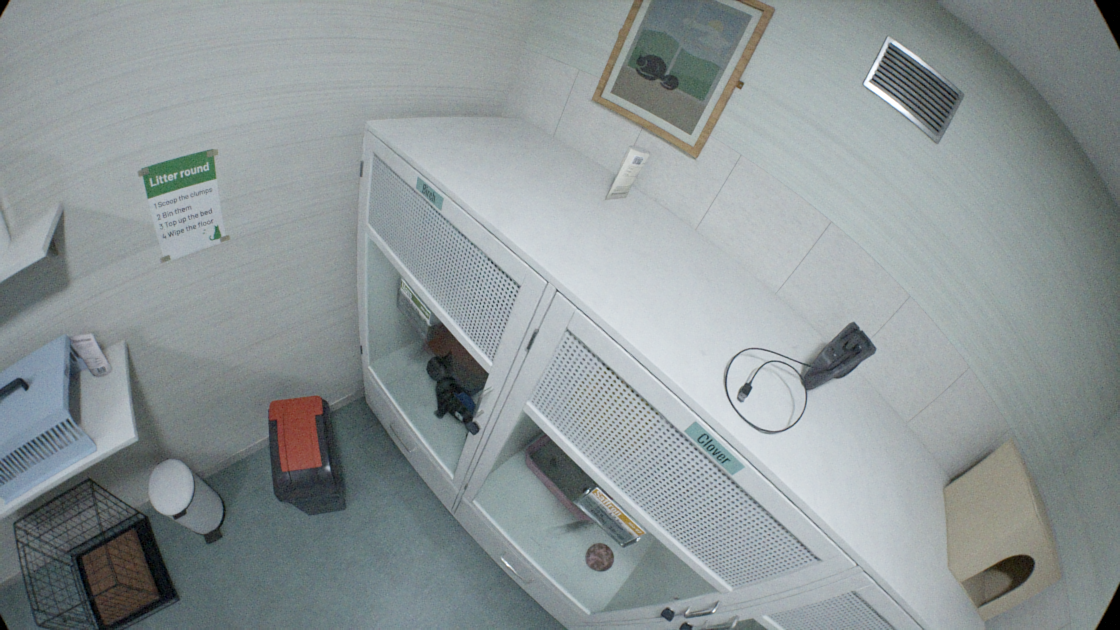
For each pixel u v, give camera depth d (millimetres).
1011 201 372
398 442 1619
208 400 1019
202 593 802
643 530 684
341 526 1354
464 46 969
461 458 1143
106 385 501
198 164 595
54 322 359
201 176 621
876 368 764
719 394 528
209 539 967
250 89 592
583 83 1054
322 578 1145
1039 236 327
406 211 848
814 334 838
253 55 537
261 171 766
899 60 460
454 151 840
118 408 495
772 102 733
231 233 796
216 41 438
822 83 627
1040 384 372
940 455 647
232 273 870
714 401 513
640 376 553
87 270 426
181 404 908
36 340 304
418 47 864
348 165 987
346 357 1582
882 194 632
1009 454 380
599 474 706
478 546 1535
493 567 1481
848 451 539
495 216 671
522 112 1250
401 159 775
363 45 741
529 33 1090
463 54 990
